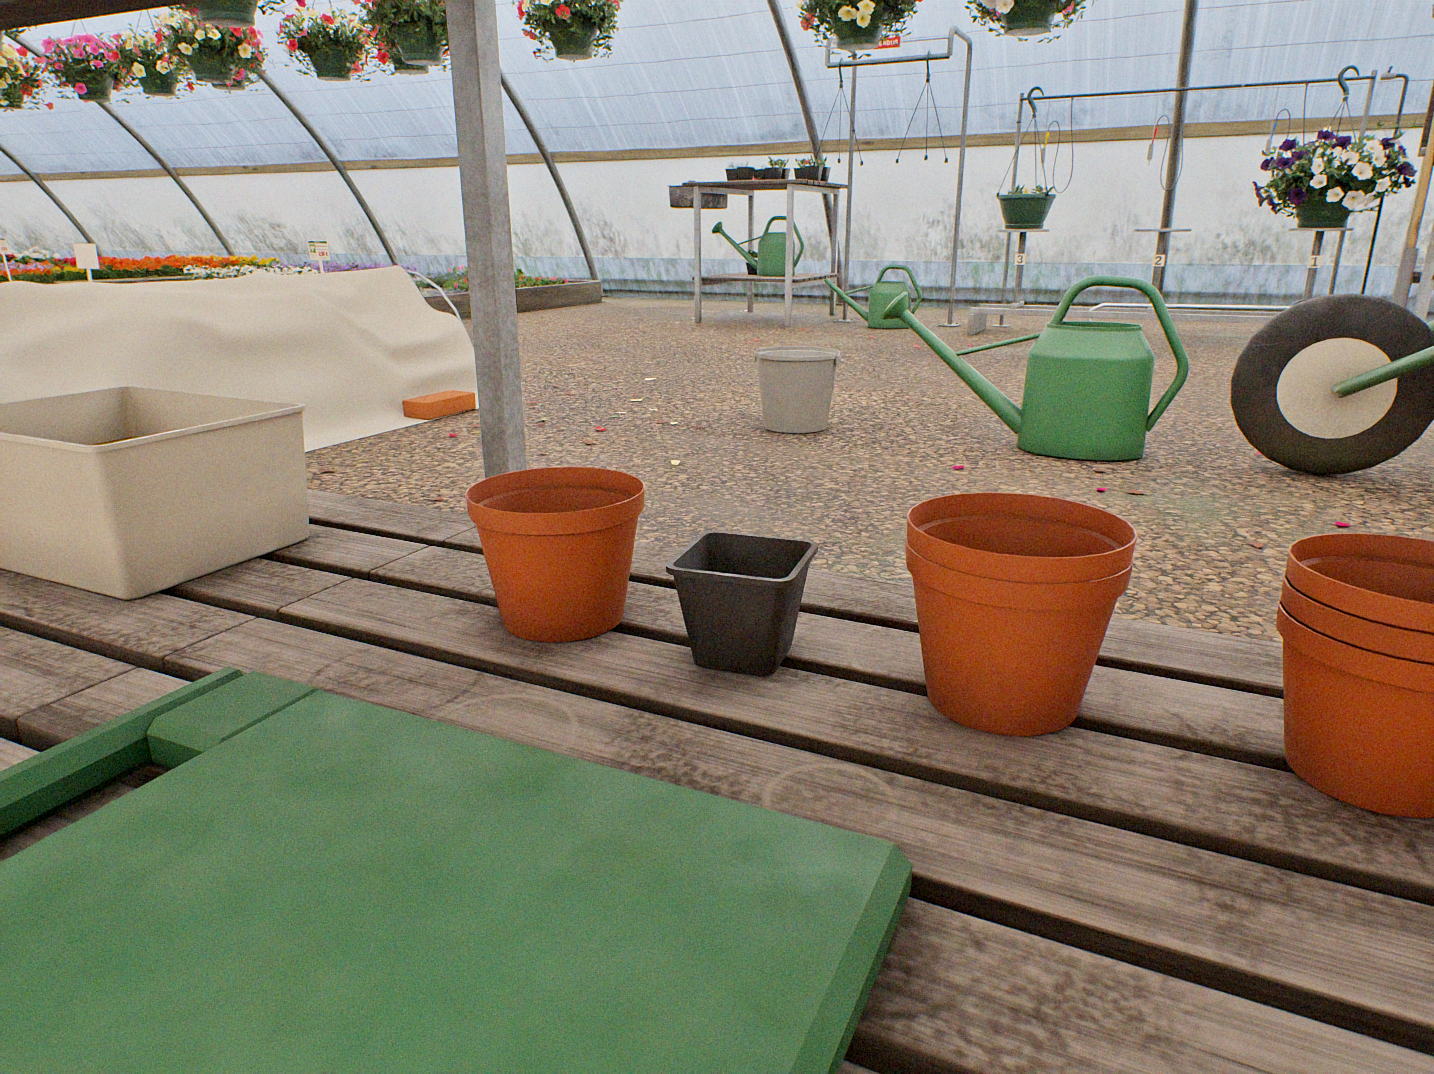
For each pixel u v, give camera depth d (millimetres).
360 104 6764
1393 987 343
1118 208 5422
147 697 556
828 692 559
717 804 403
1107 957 357
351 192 7686
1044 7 3559
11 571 762
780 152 5894
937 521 563
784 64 5358
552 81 6007
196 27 4862
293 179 7824
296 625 680
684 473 2070
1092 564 463
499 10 5562
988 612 480
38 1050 285
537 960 318
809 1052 285
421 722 471
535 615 617
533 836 382
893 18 3915
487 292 836
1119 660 603
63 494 687
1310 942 364
